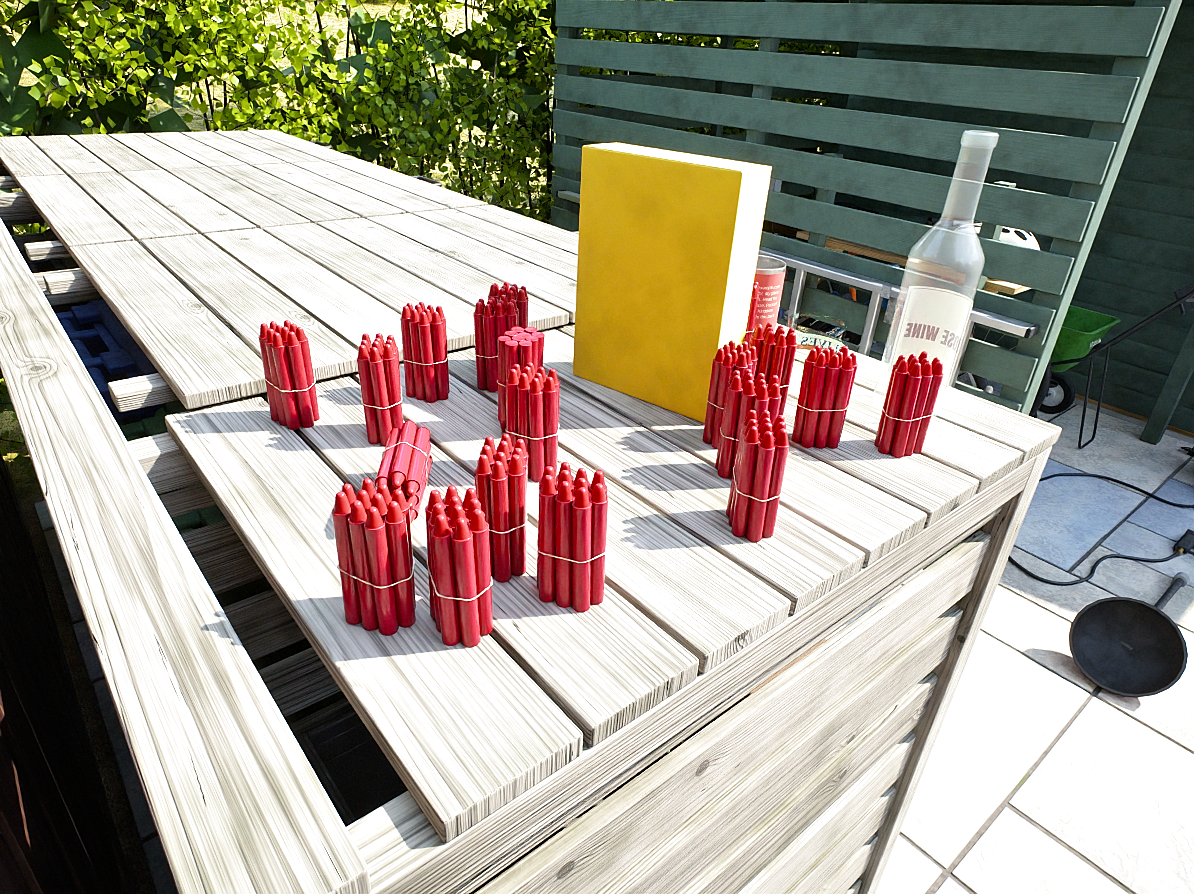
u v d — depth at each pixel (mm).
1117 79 1688
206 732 426
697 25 2520
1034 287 1937
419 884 395
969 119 4052
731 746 633
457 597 480
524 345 707
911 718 996
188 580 539
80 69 2507
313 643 508
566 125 3167
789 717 695
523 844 476
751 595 561
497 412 806
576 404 833
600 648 504
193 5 2494
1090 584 2599
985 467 756
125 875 1429
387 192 1706
